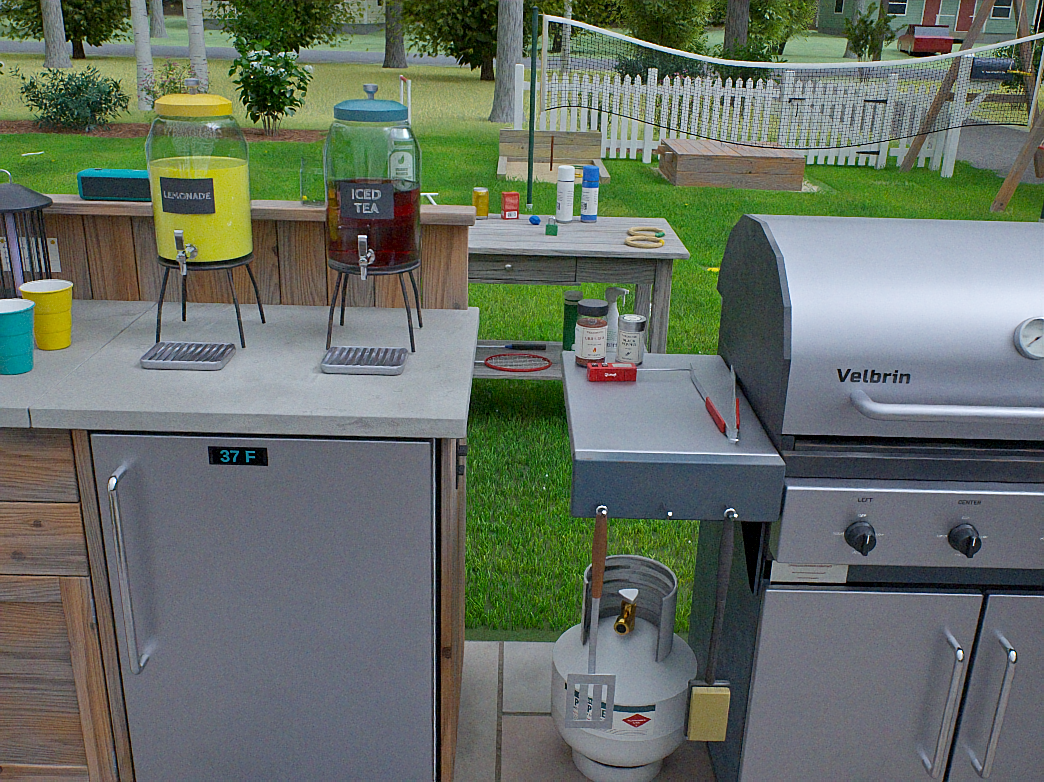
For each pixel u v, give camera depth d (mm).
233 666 1857
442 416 1671
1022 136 15297
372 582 1796
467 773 2186
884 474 1615
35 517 1771
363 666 1859
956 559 1631
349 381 1812
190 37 15108
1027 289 1600
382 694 1881
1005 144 14188
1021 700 1782
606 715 1694
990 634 1733
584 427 1683
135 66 24436
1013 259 1640
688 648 2189
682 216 8243
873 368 1569
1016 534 1616
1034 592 1716
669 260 3663
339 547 1771
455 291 2252
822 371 1570
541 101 8103
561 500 3375
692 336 5150
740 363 1852
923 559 1631
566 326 4149
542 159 10824
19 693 1910
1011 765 1832
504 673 2519
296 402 1709
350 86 20281
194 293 2249
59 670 1893
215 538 1763
